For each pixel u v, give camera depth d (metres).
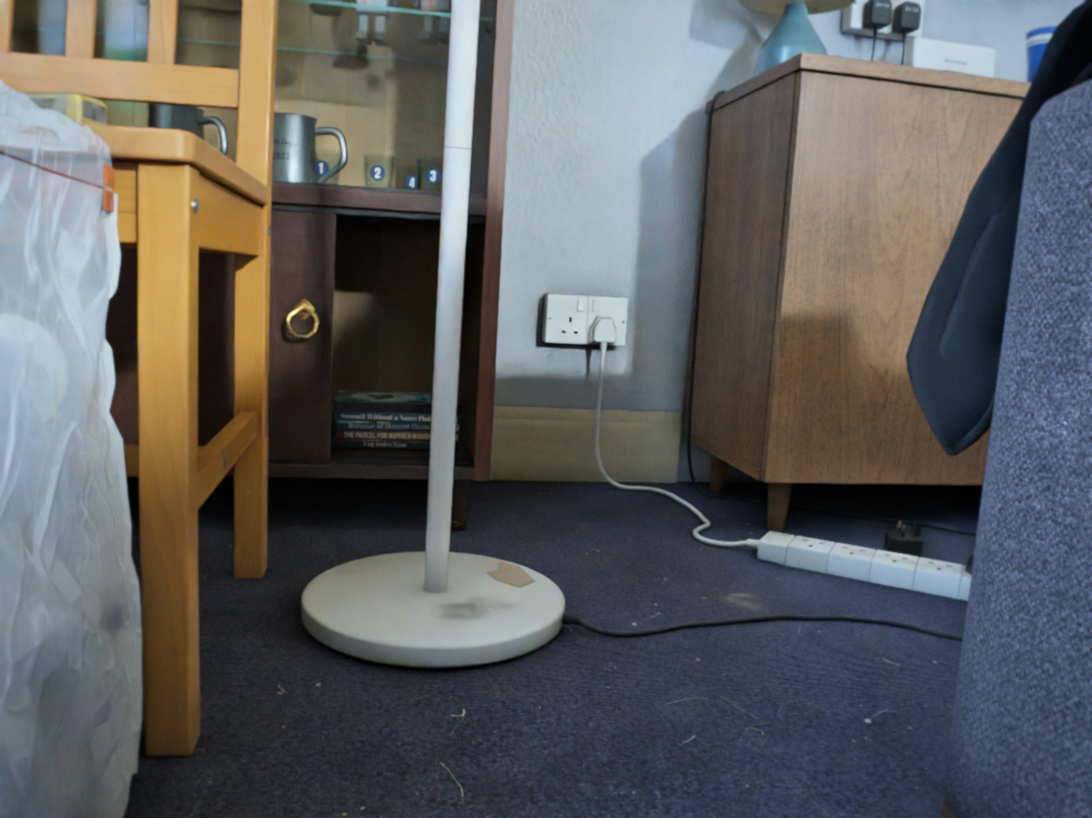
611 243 1.582
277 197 1.123
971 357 0.613
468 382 1.385
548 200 1.551
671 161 1.579
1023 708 0.498
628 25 1.529
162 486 0.606
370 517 1.305
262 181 0.947
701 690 0.802
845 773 0.671
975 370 0.607
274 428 1.179
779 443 1.274
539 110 1.524
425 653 0.802
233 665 0.794
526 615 0.880
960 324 0.621
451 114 0.810
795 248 1.234
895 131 1.235
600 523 1.348
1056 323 0.485
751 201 1.353
